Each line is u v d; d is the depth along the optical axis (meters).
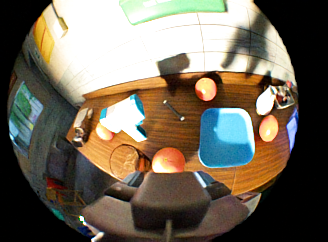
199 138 0.231
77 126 0.511
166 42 0.252
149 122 0.327
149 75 0.392
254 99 0.200
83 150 0.357
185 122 0.278
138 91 0.462
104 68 0.400
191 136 0.244
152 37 0.246
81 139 0.350
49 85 1.063
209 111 0.253
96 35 0.246
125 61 0.350
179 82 0.366
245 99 0.222
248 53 0.155
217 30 0.159
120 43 0.279
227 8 0.073
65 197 0.612
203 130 0.238
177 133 0.266
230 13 0.082
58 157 1.106
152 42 0.262
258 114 0.167
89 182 0.903
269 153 0.074
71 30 0.195
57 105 1.357
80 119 0.538
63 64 0.392
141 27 0.219
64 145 1.256
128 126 0.217
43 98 0.970
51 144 1.057
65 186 0.855
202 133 0.233
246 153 0.136
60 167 1.022
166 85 0.399
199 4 0.069
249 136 0.153
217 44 0.198
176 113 0.302
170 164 0.157
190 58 0.279
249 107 0.200
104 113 0.187
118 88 0.490
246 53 0.161
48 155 0.872
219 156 0.176
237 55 0.190
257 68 0.170
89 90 0.606
